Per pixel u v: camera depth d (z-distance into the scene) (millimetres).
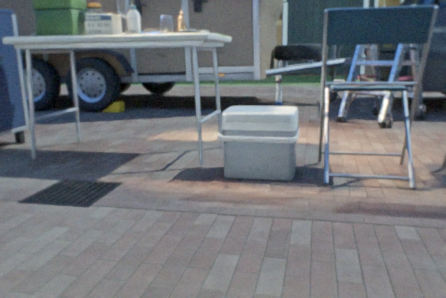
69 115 4359
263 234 1451
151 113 4418
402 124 3552
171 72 4907
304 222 1548
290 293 1095
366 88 2010
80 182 2066
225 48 4286
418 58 3567
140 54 4484
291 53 4739
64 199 1826
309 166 2299
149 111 4573
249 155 2054
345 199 1776
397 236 1420
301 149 2700
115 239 1428
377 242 1378
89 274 1204
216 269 1221
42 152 2720
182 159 2490
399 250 1321
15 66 2875
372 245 1357
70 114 4431
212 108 4744
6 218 1626
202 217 1608
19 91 2922
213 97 5907
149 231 1489
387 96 3352
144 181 2072
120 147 2833
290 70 4609
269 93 6360
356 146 2762
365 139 2975
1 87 2753
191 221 1572
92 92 4534
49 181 2089
